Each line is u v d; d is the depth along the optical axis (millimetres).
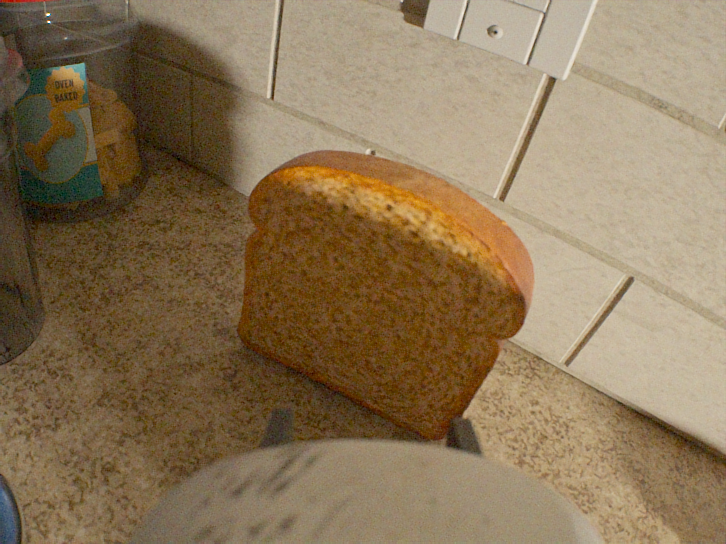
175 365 207
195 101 303
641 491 194
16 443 158
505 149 205
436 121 217
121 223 277
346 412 206
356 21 212
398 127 231
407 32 202
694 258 178
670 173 169
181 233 281
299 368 212
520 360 251
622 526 179
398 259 151
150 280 245
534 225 218
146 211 291
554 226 210
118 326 216
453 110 210
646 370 217
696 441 219
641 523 180
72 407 178
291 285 182
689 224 173
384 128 235
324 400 209
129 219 282
